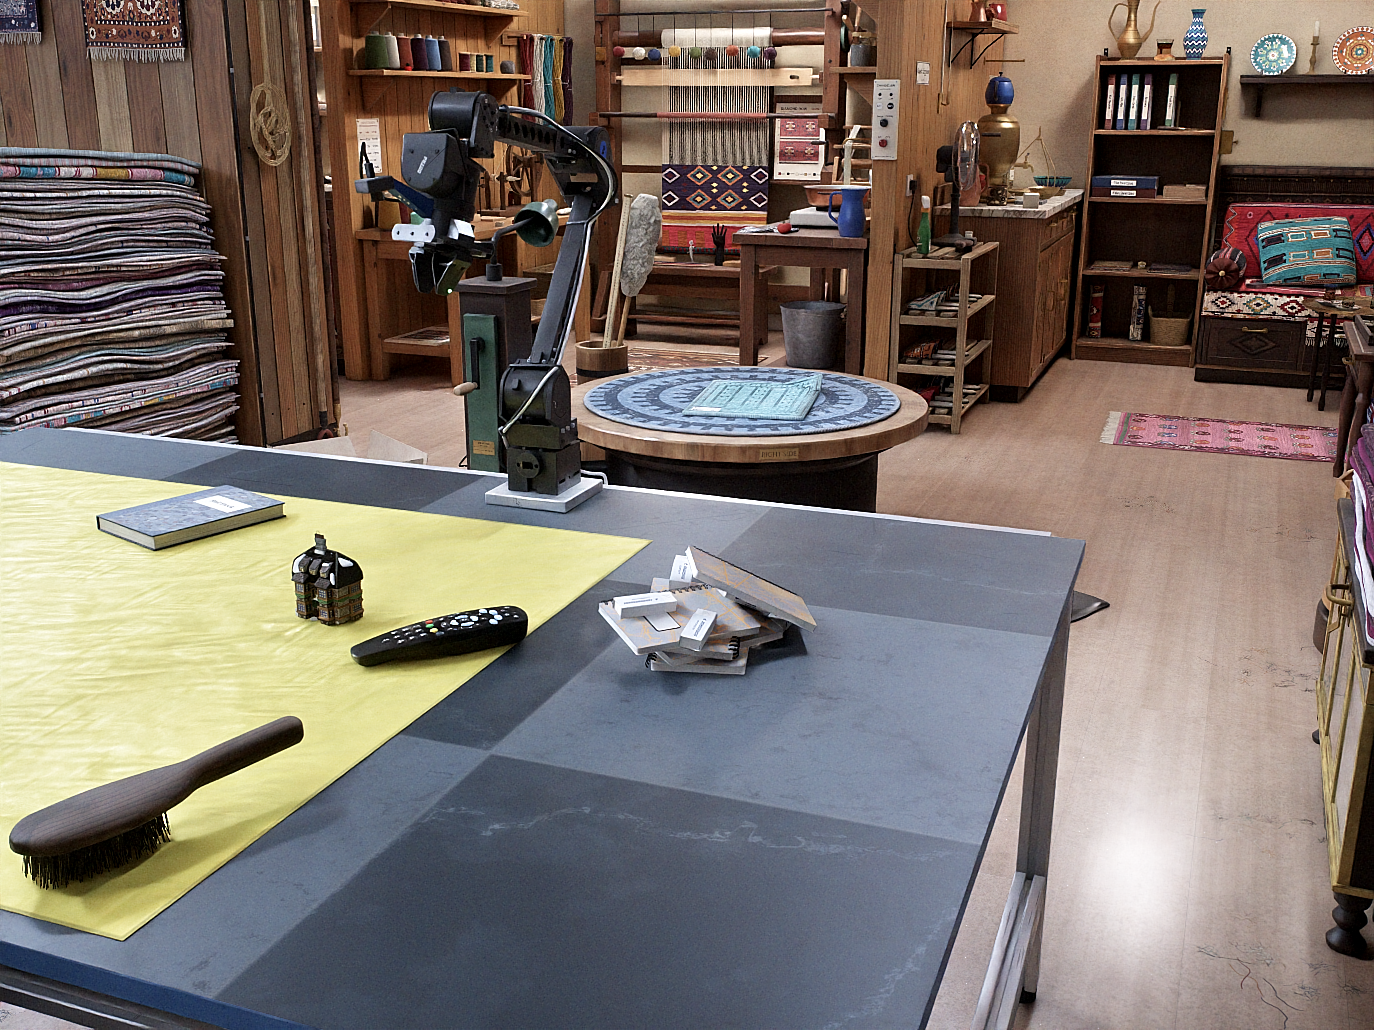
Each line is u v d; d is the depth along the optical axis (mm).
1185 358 7050
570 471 2092
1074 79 7177
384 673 1463
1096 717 3054
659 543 1895
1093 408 6109
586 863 1102
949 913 1035
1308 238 6644
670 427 3689
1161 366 7073
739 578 1563
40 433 2509
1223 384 6628
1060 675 1923
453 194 1698
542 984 952
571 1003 932
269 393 5039
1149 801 2689
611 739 1315
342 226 6470
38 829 1062
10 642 1545
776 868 1095
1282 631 3550
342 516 2012
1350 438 4394
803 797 1207
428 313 7138
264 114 4764
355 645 1498
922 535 1932
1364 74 6507
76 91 4913
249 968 969
